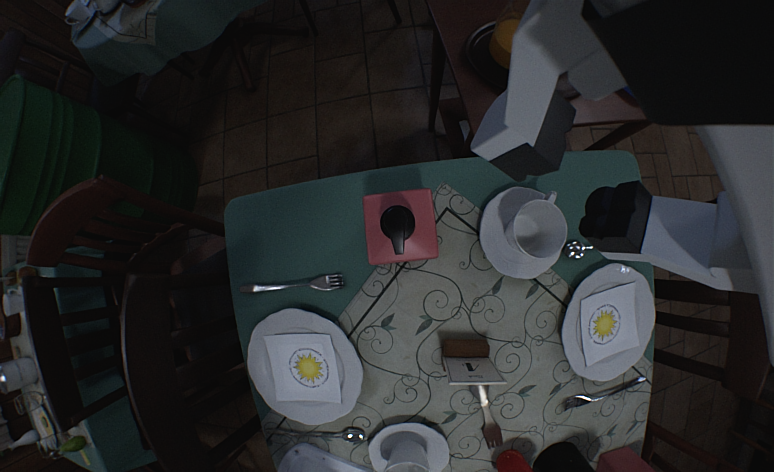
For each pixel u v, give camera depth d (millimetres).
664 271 1102
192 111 1222
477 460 400
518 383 400
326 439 412
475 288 405
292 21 1204
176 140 1224
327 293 416
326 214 417
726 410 1049
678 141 1103
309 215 418
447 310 406
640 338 376
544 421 396
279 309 419
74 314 420
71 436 450
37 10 498
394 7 1060
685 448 399
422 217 281
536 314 400
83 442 433
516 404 399
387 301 410
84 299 544
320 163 1181
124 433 559
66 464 589
